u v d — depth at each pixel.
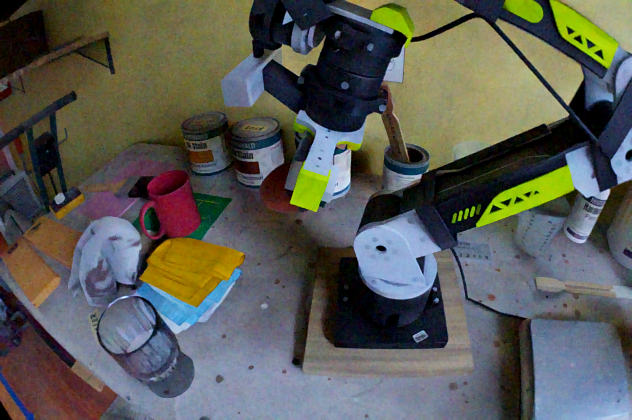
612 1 0.315
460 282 0.469
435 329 0.375
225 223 0.594
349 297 0.423
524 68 0.486
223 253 0.494
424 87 0.589
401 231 0.310
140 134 0.937
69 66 0.859
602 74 0.156
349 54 0.224
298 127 0.290
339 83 0.242
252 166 0.634
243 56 0.670
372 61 0.227
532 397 0.283
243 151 0.616
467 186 0.266
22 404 0.759
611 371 0.267
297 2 0.200
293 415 0.323
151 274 0.460
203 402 0.330
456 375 0.347
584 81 0.213
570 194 0.590
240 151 0.619
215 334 0.410
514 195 0.243
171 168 0.757
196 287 0.441
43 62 0.540
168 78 0.769
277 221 0.595
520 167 0.221
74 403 0.854
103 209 0.634
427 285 0.349
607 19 0.343
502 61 0.497
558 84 0.473
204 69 0.720
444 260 0.486
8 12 0.686
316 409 0.329
